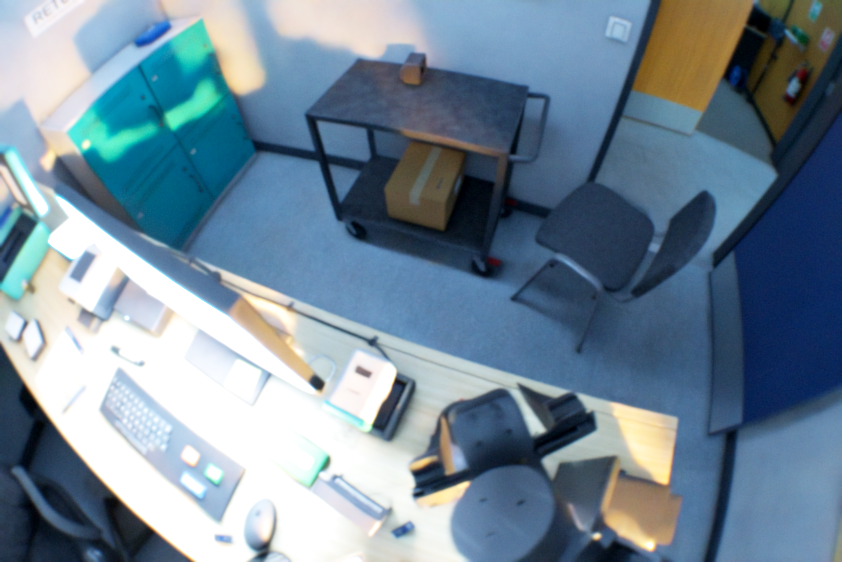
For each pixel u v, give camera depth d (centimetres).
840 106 77.1
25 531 61.4
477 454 22.0
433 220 170.4
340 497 48.7
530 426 63.8
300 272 190.6
